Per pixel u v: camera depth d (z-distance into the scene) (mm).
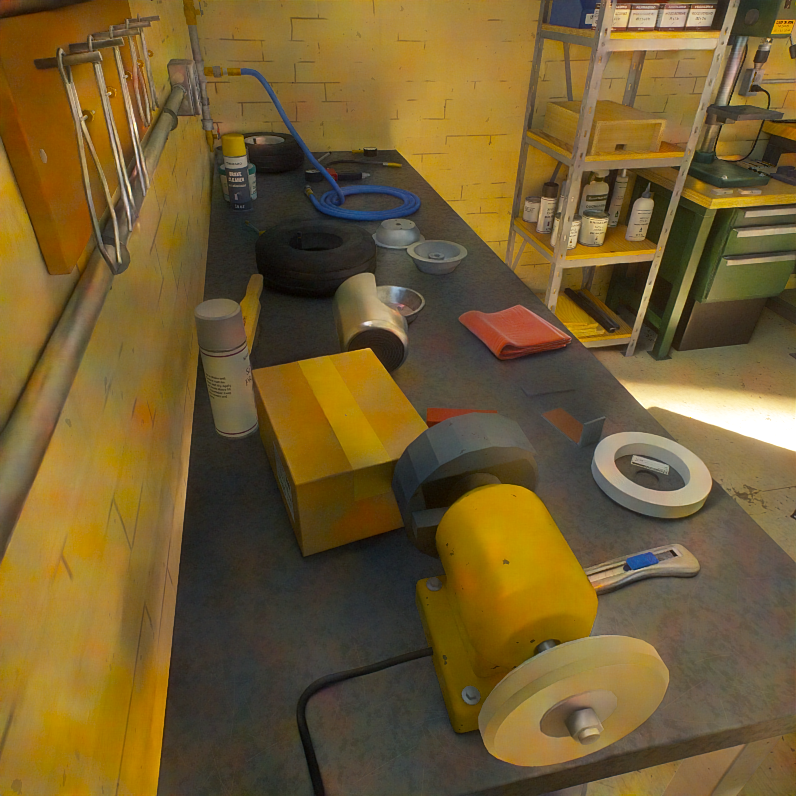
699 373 2647
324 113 2341
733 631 645
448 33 2284
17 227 400
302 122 2342
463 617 513
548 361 1097
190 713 561
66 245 444
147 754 566
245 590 673
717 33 2027
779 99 2746
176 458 871
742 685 596
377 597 668
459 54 2333
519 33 2340
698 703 580
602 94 2547
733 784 769
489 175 2633
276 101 1648
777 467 2138
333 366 843
